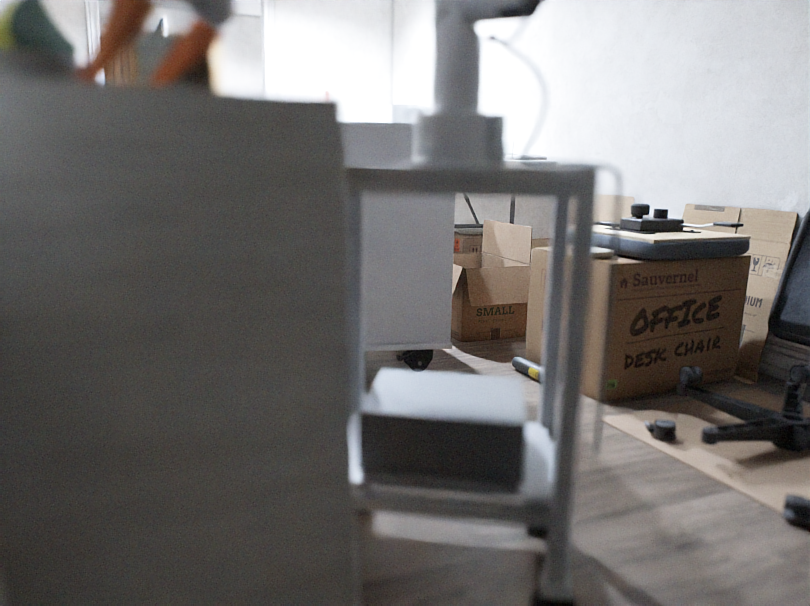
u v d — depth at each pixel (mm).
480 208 4084
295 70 5036
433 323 2099
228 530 688
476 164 910
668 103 2583
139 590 658
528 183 821
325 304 704
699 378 1757
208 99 636
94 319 616
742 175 2285
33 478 610
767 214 2190
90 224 607
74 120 593
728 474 1462
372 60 5256
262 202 667
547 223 3413
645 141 2714
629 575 1096
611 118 2900
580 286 838
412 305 2074
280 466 703
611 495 1366
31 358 599
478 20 906
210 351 661
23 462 605
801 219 2090
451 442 961
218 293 659
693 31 2445
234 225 658
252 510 696
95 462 629
